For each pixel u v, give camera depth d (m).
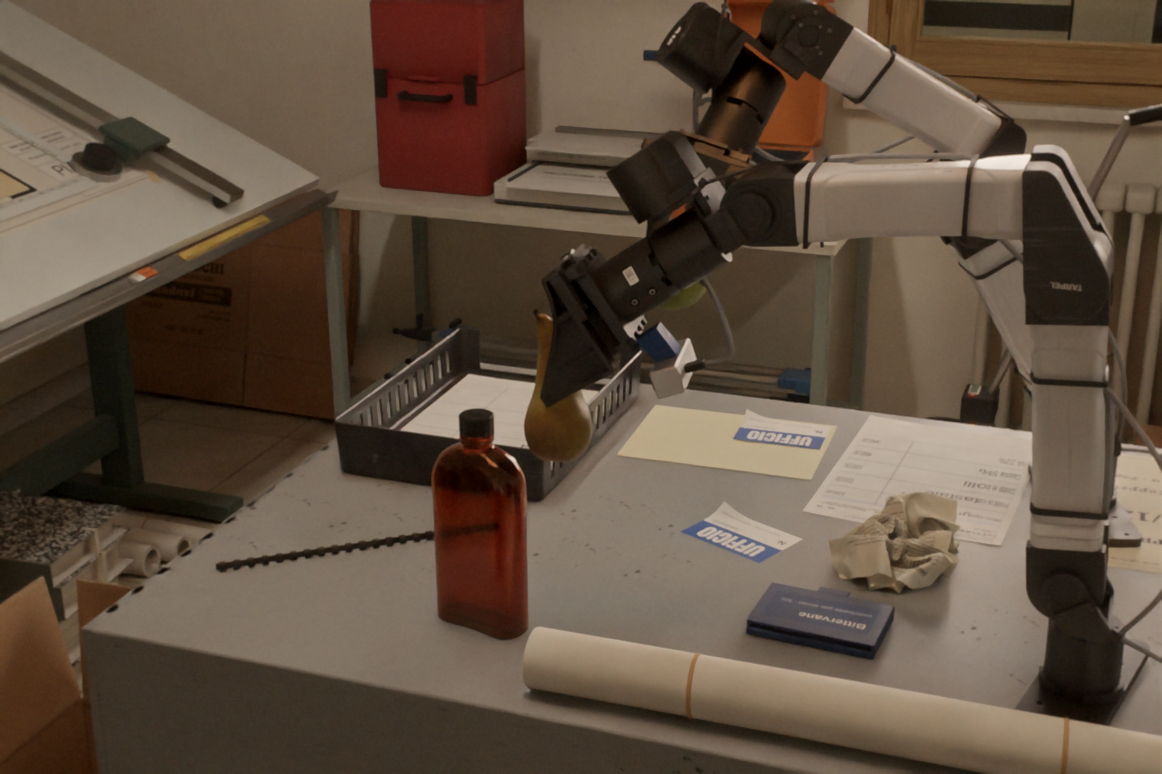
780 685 1.326
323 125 4.192
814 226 1.309
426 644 1.483
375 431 1.802
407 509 1.751
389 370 4.378
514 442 1.901
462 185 3.659
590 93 3.913
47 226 2.982
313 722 1.458
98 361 3.670
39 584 2.200
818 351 3.389
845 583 1.594
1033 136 3.596
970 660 1.459
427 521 1.724
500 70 3.630
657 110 3.870
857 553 1.589
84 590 2.210
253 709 1.477
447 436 1.918
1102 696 1.370
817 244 3.301
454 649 1.475
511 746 1.391
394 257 4.253
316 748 1.468
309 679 1.443
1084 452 1.310
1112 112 3.491
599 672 1.365
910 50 3.617
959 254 1.613
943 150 1.571
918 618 1.529
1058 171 1.240
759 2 3.582
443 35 3.551
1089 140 3.560
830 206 1.304
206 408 4.387
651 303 1.386
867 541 1.589
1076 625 1.344
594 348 1.371
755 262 3.915
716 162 1.473
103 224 3.066
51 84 3.351
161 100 3.614
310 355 4.274
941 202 1.278
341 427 1.815
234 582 1.597
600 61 3.877
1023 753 1.261
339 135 4.186
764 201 1.307
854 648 1.462
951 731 1.279
